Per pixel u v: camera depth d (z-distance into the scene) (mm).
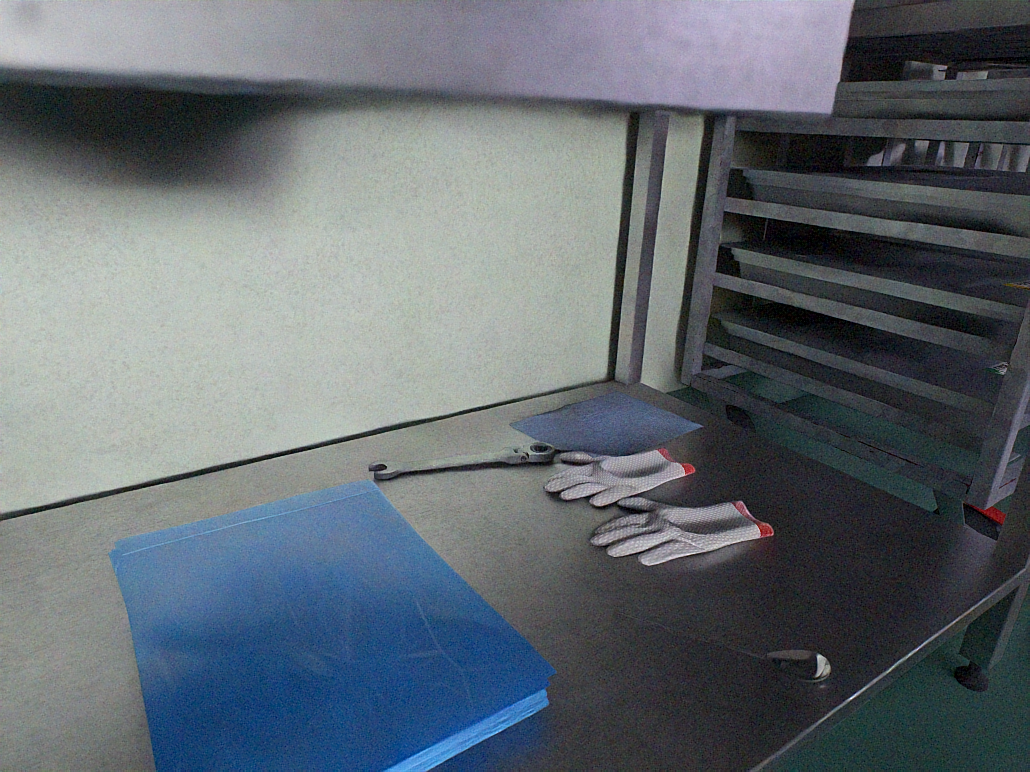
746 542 865
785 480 1021
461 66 191
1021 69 1565
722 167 1333
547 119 1151
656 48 227
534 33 200
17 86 756
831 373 1277
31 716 583
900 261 1299
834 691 641
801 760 805
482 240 1155
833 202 1215
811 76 275
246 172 915
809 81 275
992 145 2045
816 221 1216
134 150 836
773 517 923
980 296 1042
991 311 1029
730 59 247
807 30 265
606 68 218
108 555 794
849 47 1283
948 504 1127
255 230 945
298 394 1058
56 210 812
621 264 1352
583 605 742
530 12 198
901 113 1097
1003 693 913
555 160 1186
